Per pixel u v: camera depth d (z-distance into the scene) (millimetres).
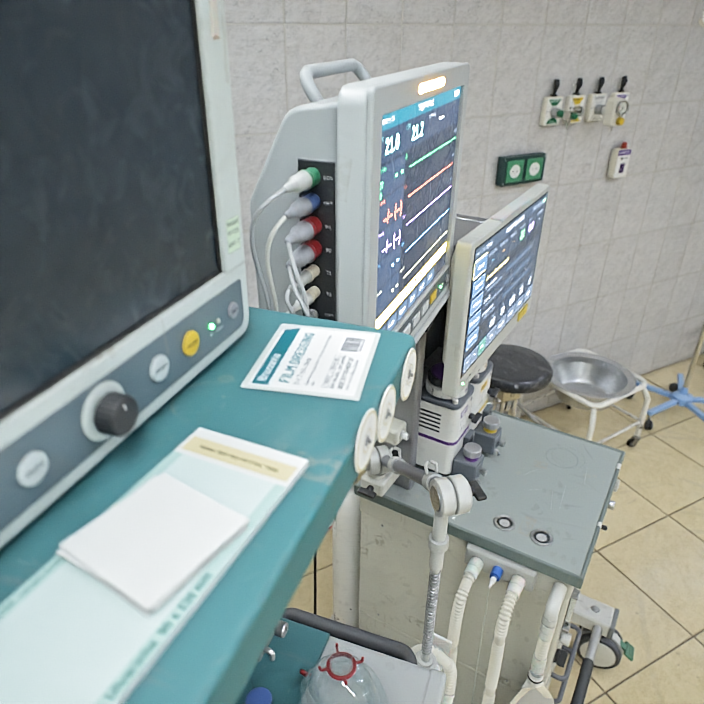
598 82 2433
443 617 1473
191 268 483
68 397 372
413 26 1967
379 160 625
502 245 1149
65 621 305
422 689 755
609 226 2845
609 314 3146
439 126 825
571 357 2978
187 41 429
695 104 2758
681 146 2838
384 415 504
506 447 1538
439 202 906
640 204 2881
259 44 1770
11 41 300
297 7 1774
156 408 462
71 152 348
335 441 443
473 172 2336
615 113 2366
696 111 2781
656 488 2699
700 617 2122
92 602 315
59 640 296
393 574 1503
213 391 499
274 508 382
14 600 316
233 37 1729
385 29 1927
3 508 339
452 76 814
